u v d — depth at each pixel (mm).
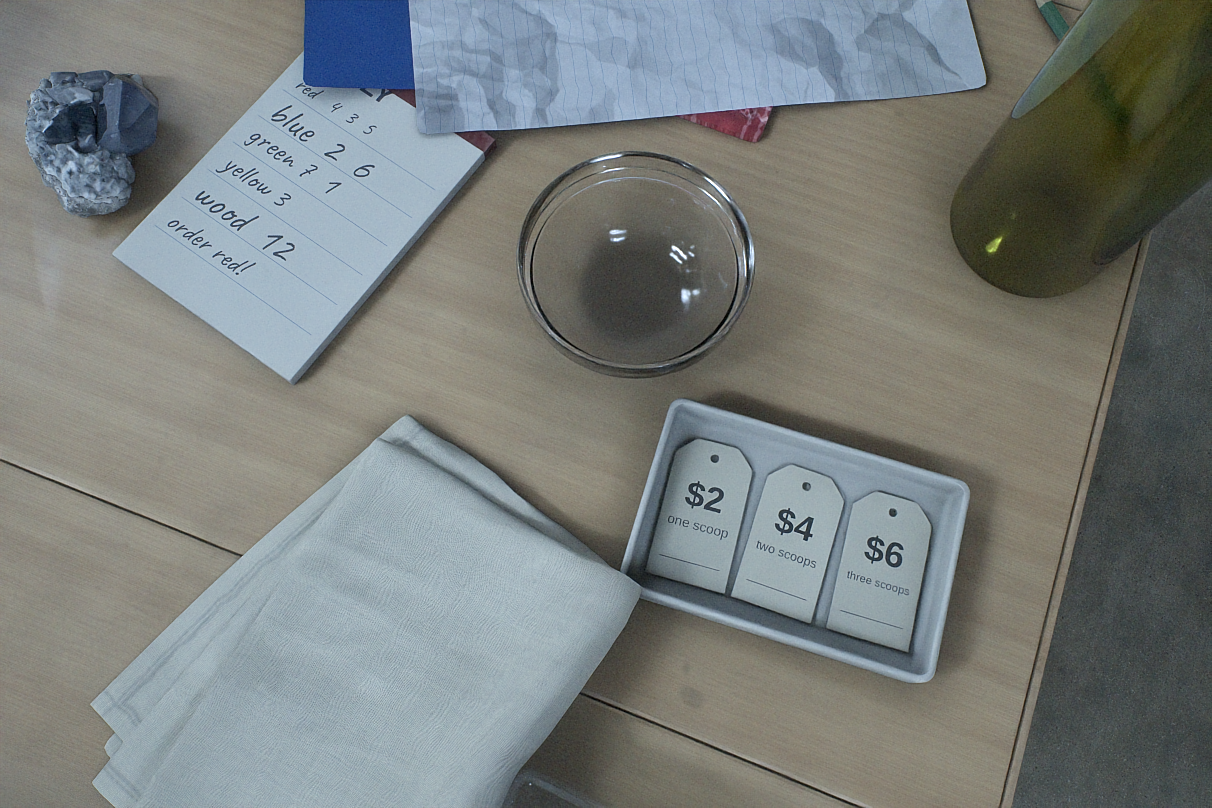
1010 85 488
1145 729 1258
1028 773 1240
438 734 384
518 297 452
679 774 392
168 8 496
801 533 416
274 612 399
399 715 389
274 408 435
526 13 491
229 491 424
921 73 489
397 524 411
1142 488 1350
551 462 429
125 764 386
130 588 411
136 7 496
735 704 400
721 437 430
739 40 488
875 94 484
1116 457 1363
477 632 398
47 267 453
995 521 424
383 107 473
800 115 482
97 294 450
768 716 399
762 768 394
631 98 478
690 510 418
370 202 457
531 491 425
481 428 433
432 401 437
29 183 466
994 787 392
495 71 481
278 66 487
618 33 488
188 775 381
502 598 401
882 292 455
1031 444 434
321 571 405
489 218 464
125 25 492
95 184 443
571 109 476
